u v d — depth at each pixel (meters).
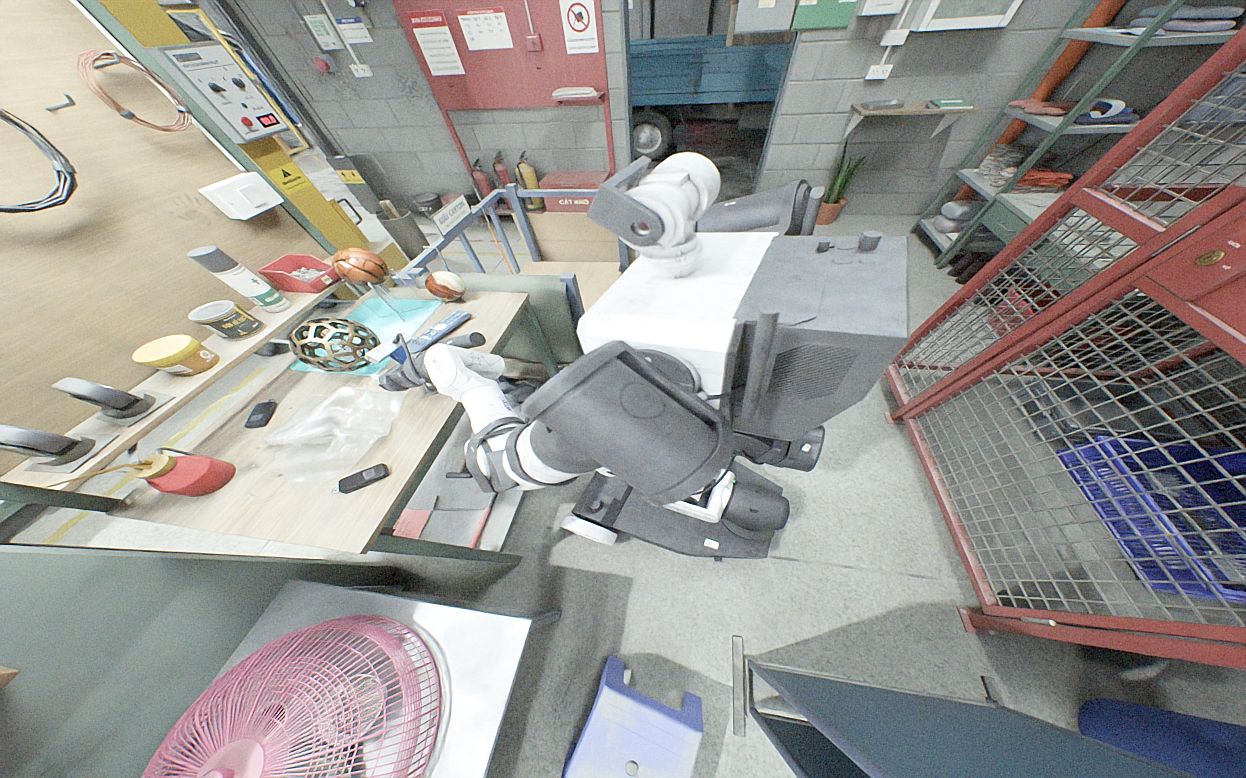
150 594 0.649
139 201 0.617
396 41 2.354
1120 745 0.825
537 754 0.934
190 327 0.701
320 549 1.326
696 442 0.258
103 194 0.578
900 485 1.377
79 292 0.568
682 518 1.178
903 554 1.212
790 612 1.116
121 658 0.623
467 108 2.639
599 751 0.774
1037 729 0.755
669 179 0.291
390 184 3.311
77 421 0.582
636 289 0.362
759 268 0.352
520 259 2.768
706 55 3.255
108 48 0.565
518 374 1.761
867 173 2.700
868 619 1.094
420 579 1.238
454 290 0.950
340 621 0.749
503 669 0.727
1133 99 1.740
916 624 1.079
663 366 0.322
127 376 0.629
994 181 2.144
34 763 0.546
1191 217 0.707
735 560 1.226
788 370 0.331
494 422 0.527
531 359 1.470
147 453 1.673
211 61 1.462
